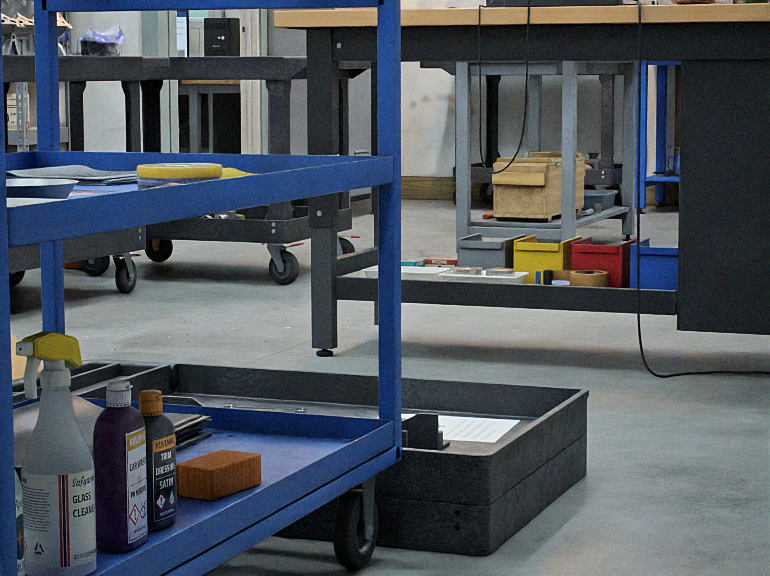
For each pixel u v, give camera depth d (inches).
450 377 181.43
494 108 415.14
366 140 378.79
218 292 250.98
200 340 206.65
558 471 130.02
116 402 86.62
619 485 134.31
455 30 185.05
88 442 105.80
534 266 193.90
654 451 146.17
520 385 139.08
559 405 130.65
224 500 97.28
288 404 145.02
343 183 102.17
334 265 193.82
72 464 81.55
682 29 176.60
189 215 84.44
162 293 250.04
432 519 115.74
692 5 173.95
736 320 178.82
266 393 147.02
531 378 180.71
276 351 198.45
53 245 119.29
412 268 199.19
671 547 116.91
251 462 99.95
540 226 287.98
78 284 260.79
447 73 420.77
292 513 97.30
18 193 84.85
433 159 424.52
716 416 160.75
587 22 177.88
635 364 189.05
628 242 193.07
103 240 239.56
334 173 100.86
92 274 271.00
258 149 371.49
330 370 185.85
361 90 374.95
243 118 371.82
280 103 254.96
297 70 252.90
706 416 160.77
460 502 114.89
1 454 70.26
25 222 71.18
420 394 142.14
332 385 144.83
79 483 81.77
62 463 81.35
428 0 202.61
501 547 117.03
